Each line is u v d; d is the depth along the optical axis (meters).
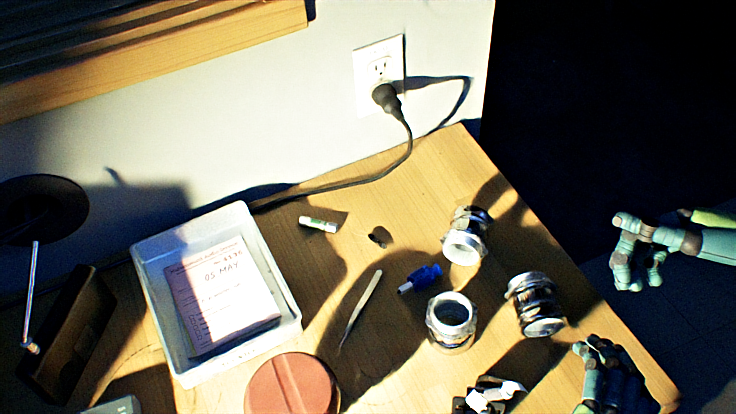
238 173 0.911
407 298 0.844
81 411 0.753
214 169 0.887
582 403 0.595
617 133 2.196
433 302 0.769
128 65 0.712
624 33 2.490
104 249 0.908
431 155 0.989
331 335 0.819
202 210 0.933
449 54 0.922
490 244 0.886
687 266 1.885
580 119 2.245
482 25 0.910
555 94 2.324
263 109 0.849
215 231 0.924
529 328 0.801
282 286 0.834
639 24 2.454
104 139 0.782
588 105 2.281
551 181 2.092
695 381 1.688
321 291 0.858
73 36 0.694
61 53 0.686
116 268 0.902
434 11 0.856
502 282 0.850
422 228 0.909
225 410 0.771
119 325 0.848
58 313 0.764
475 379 0.774
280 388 0.690
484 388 0.720
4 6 0.720
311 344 0.814
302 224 0.916
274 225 0.928
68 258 0.892
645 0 2.375
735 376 1.692
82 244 0.885
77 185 0.810
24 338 0.715
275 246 0.906
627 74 2.359
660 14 2.328
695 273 1.870
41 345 0.741
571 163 2.132
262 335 0.781
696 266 1.883
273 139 0.894
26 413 0.788
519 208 0.919
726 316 1.789
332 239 0.907
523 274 0.796
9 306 0.871
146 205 0.883
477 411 0.685
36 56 0.680
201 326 0.827
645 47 2.436
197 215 0.936
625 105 2.269
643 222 0.606
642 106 2.261
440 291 0.847
